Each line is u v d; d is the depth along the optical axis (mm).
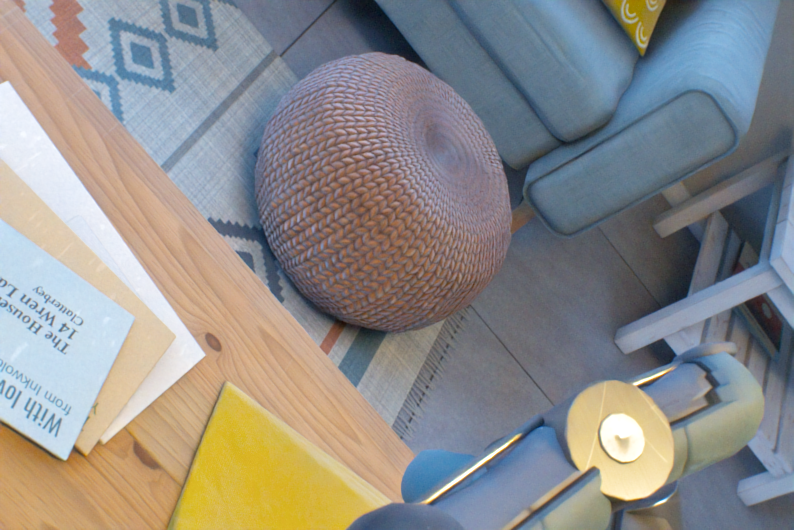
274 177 1925
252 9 2274
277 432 824
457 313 2346
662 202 3215
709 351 212
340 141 1861
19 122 777
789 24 2883
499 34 2192
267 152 1955
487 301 2436
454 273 1925
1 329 698
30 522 671
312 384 876
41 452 694
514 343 2444
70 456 706
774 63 2948
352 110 1888
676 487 219
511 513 185
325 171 1857
